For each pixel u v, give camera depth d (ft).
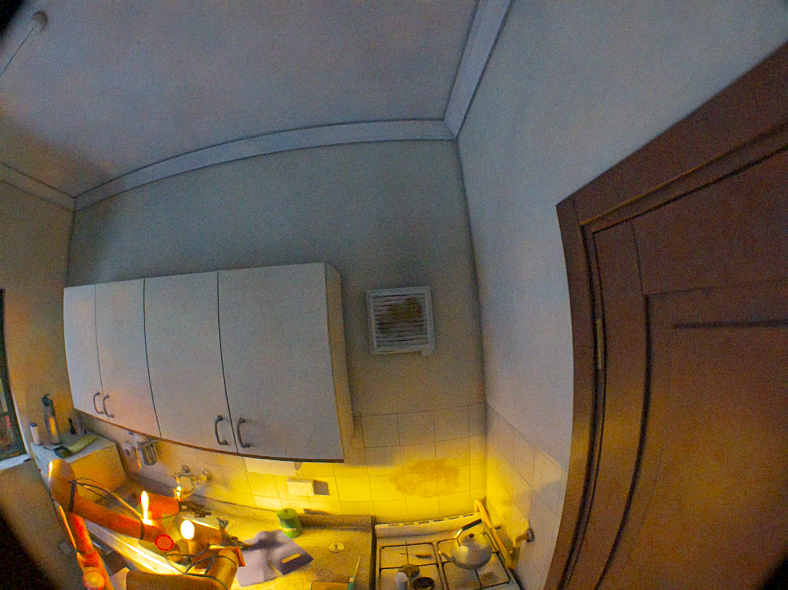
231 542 1.968
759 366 0.432
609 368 1.350
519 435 2.551
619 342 1.280
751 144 0.400
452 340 3.798
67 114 1.480
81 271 3.370
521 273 2.525
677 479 0.693
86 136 2.093
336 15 1.966
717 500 0.415
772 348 0.384
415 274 3.874
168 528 2.213
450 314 3.841
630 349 1.188
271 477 3.328
